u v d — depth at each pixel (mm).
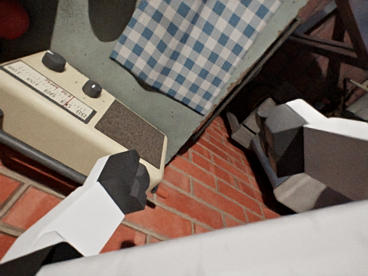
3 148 312
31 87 237
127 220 359
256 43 324
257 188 823
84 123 261
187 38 315
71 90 286
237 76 352
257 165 1031
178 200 477
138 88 363
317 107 828
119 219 72
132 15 304
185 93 364
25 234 54
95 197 64
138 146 306
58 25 310
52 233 51
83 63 340
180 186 519
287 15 304
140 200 72
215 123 1090
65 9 299
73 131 255
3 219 252
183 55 331
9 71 230
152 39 318
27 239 52
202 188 575
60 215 56
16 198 280
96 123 276
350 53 602
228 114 1151
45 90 249
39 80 253
